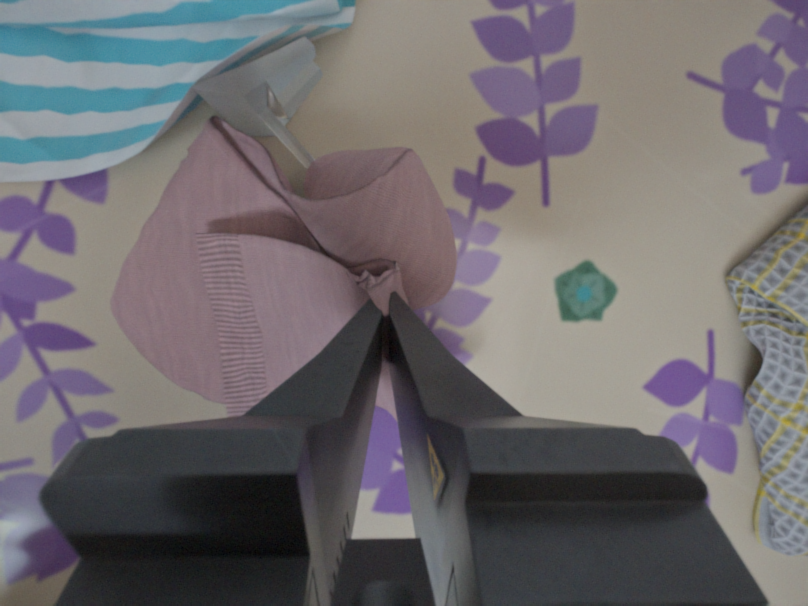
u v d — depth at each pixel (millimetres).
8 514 175
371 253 130
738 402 202
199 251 160
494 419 66
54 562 178
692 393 200
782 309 186
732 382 201
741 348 201
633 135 190
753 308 189
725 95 192
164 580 53
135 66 167
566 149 187
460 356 188
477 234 186
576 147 188
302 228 163
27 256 170
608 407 196
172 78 165
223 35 169
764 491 203
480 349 189
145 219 173
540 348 192
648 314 195
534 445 51
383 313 111
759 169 196
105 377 175
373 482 188
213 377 177
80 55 165
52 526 177
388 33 177
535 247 189
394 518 190
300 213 129
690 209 194
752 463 205
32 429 174
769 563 209
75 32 163
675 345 198
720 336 199
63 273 171
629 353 196
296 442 50
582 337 193
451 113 182
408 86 179
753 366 202
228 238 158
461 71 181
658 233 193
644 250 193
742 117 194
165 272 163
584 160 188
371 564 50
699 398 200
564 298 191
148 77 167
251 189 167
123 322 168
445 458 63
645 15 187
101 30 164
